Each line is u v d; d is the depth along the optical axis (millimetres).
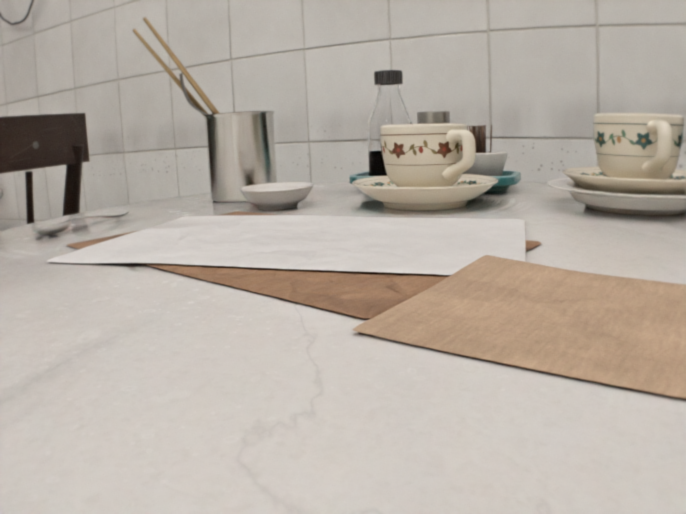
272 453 134
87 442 139
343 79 1149
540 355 179
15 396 165
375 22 1088
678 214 447
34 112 1650
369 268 295
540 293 246
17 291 292
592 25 906
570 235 375
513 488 115
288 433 143
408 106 1099
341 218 464
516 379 167
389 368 180
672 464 116
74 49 1503
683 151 884
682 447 122
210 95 1314
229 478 124
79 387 172
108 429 146
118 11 1393
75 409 157
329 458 131
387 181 592
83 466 128
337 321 227
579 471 118
